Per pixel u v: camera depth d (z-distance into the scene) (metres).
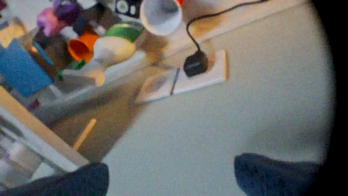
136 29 0.416
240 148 0.155
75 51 0.522
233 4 0.346
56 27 0.432
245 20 0.317
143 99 0.322
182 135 0.212
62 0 0.371
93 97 0.562
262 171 0.056
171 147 0.208
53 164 0.305
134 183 0.199
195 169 0.167
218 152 0.166
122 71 0.533
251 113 0.175
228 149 0.162
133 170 0.216
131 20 0.455
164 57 0.441
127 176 0.214
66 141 0.418
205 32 0.375
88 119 0.441
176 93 0.281
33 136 0.224
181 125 0.226
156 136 0.239
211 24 0.392
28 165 0.270
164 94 0.292
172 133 0.225
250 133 0.160
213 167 0.158
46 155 0.274
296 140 0.127
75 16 0.473
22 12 0.560
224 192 0.135
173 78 0.314
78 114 0.522
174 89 0.283
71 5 0.452
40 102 0.997
